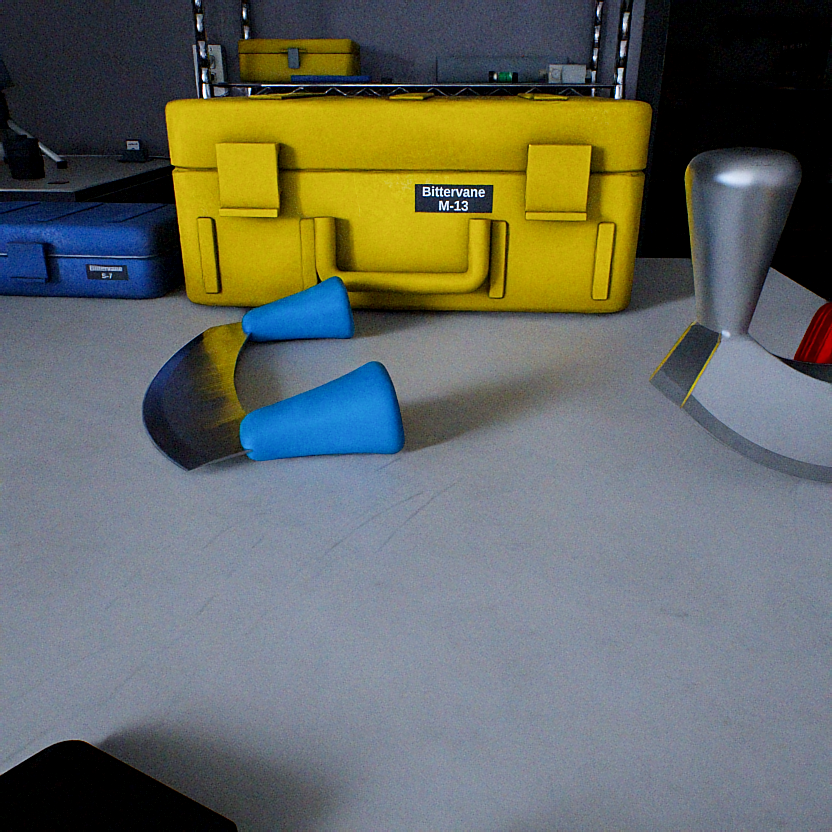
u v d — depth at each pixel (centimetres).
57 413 40.6
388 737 20.5
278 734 20.6
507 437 37.9
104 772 18.6
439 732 20.7
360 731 20.7
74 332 53.8
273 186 52.8
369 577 27.1
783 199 28.4
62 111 204.0
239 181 52.9
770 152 28.5
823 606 25.7
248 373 46.2
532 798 18.8
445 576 27.2
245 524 30.4
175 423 38.3
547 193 51.9
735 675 22.7
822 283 365.8
